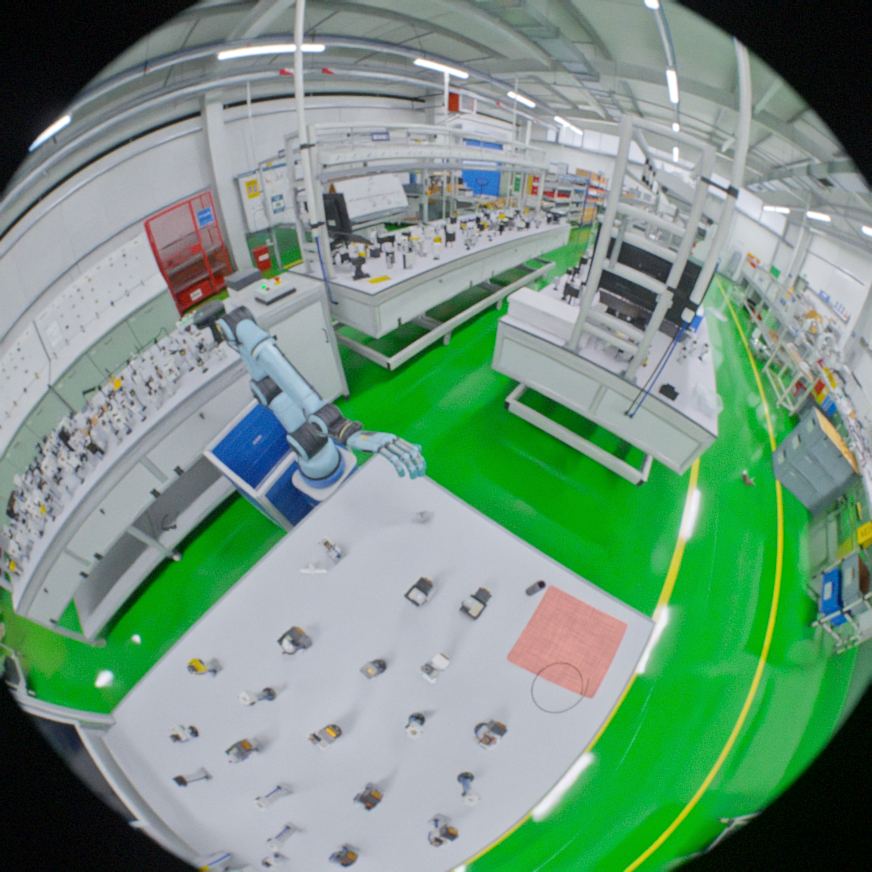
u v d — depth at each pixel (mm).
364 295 1737
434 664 543
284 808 263
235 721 426
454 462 2021
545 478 1944
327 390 2137
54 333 1311
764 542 1465
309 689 531
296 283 1639
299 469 1170
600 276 1133
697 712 815
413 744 458
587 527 1715
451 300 3473
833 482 1182
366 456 2042
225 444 1323
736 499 1755
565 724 472
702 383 1266
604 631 623
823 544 1242
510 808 314
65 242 1380
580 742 429
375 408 2322
